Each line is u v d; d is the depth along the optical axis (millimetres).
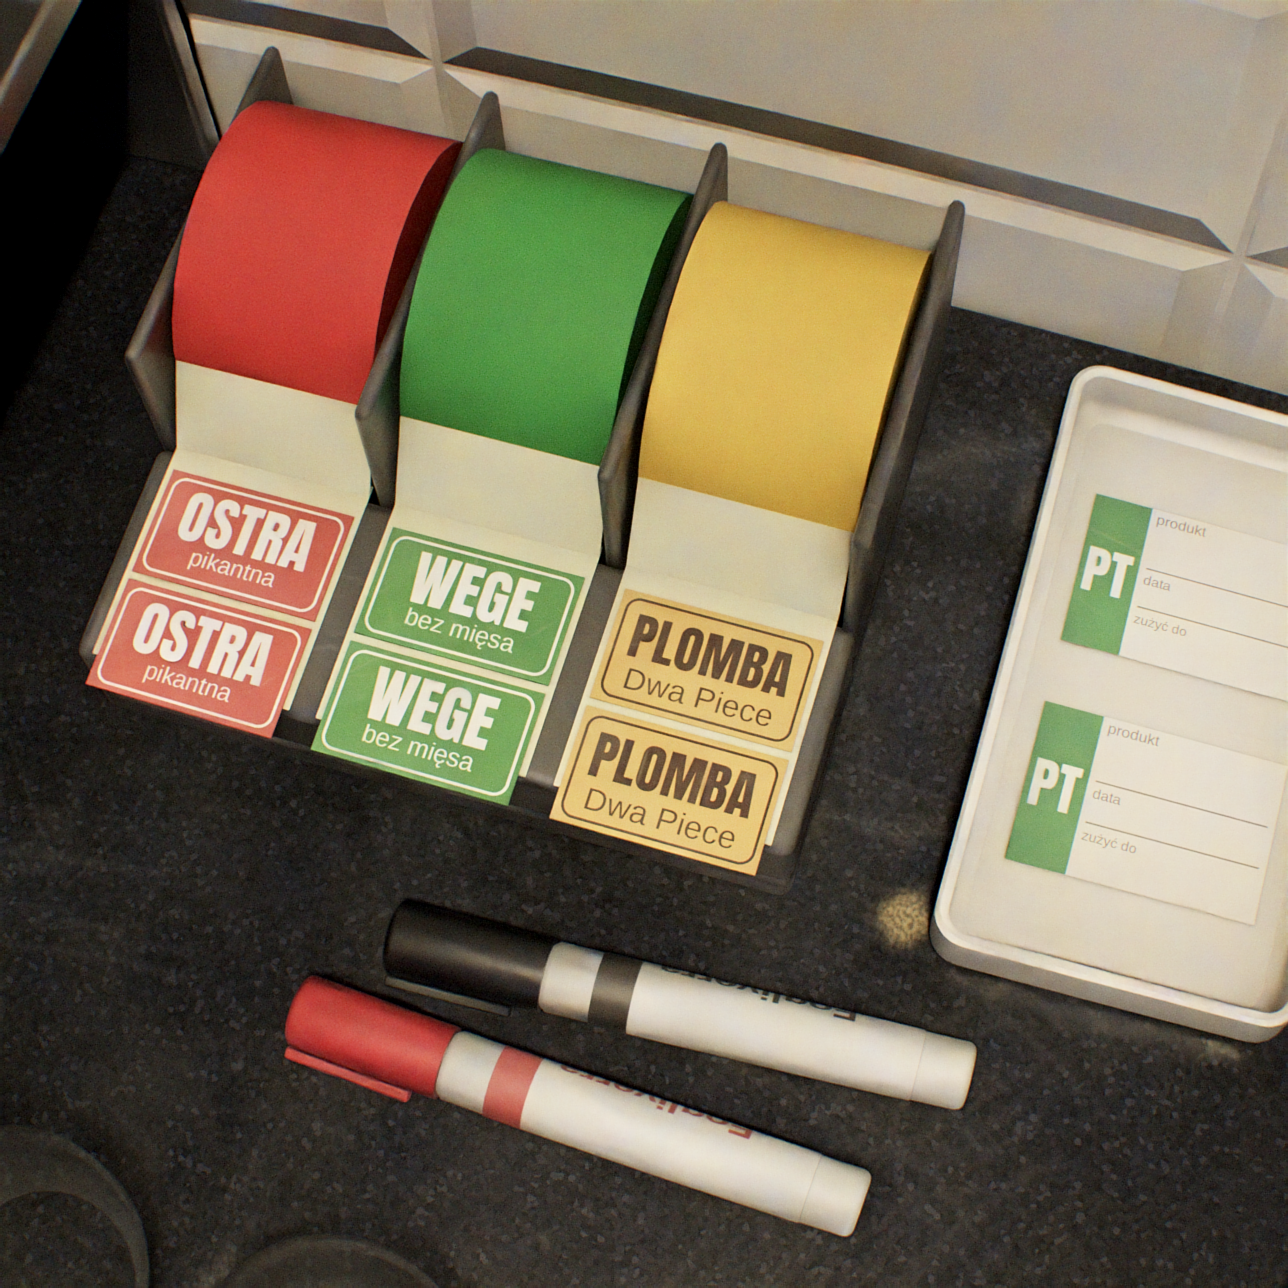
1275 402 586
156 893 545
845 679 530
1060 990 524
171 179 621
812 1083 524
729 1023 514
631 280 505
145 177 622
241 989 536
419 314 511
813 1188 500
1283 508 570
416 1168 519
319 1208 516
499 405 516
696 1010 515
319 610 534
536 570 535
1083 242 559
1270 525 568
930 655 562
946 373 591
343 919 542
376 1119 524
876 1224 511
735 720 520
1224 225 534
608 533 522
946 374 591
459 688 525
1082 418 579
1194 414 570
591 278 506
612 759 518
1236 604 560
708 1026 515
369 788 554
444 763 518
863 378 497
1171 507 571
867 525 493
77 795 555
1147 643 556
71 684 566
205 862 548
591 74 557
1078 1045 525
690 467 512
